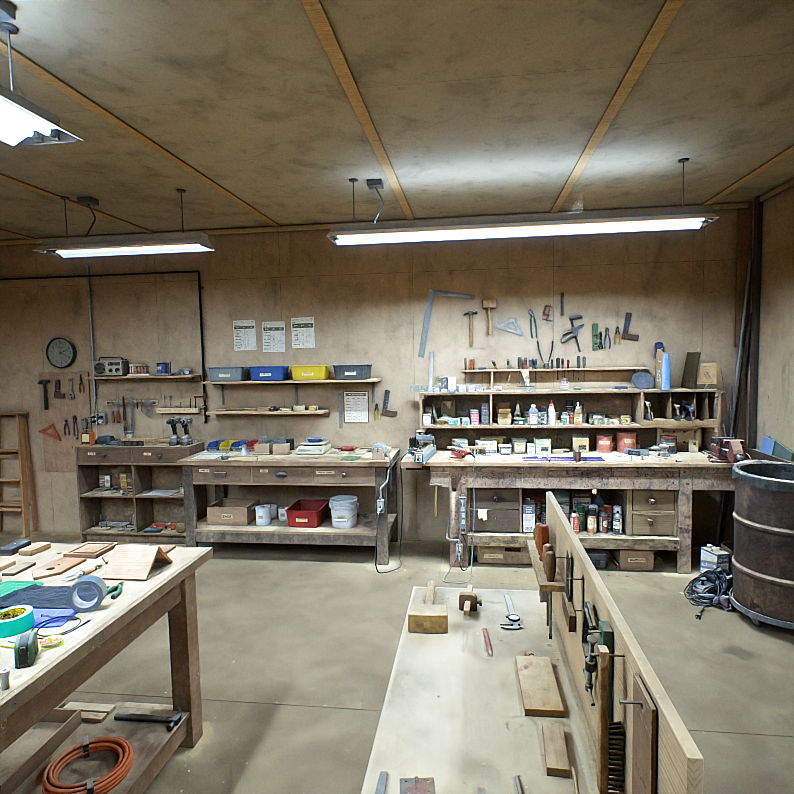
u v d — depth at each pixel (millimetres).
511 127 2943
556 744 1177
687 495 4181
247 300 5141
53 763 2058
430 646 1618
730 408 4680
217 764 2343
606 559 4362
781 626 3228
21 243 5353
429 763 1155
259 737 2504
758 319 4429
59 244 4010
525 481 4329
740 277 4575
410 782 1103
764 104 2725
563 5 1914
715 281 4620
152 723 2355
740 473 3409
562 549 1602
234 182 3773
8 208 4300
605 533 4364
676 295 4666
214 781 2249
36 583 2125
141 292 5267
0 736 1477
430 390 4781
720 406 4415
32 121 2011
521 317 4840
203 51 2156
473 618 1783
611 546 4257
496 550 4472
